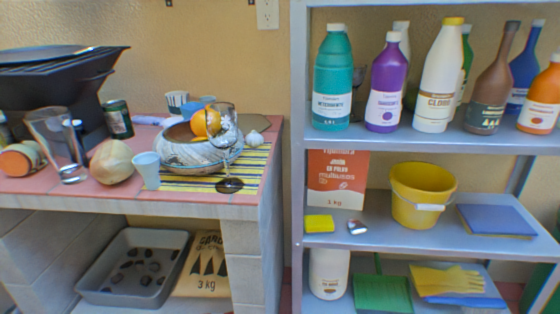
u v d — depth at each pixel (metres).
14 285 0.993
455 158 1.157
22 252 0.955
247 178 0.762
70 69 0.778
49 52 0.895
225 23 1.010
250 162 0.830
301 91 0.747
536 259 0.927
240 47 1.042
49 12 1.054
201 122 0.764
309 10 0.950
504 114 0.935
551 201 1.203
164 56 1.086
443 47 0.730
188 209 0.706
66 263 1.129
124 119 0.953
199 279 1.149
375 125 0.827
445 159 1.164
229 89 1.120
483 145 0.769
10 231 0.916
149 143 0.953
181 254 1.296
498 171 1.164
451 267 1.342
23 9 1.058
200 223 1.461
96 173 0.689
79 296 1.199
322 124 0.843
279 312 1.323
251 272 0.840
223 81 1.107
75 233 1.167
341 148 0.815
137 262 1.324
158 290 1.229
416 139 0.797
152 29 1.044
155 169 0.697
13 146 0.767
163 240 1.417
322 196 1.121
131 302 1.133
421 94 0.803
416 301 1.220
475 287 1.254
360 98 1.084
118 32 1.062
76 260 1.177
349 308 1.200
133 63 1.110
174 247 1.426
